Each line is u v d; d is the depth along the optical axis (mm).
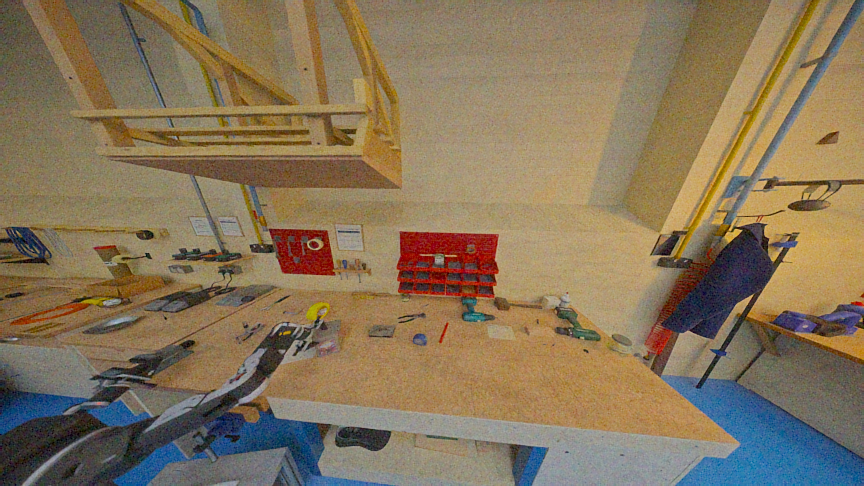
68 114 1339
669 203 985
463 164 1248
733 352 1256
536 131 1149
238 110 466
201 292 1274
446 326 963
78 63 487
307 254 1251
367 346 826
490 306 1168
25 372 1040
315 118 476
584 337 874
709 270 959
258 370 439
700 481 839
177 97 1243
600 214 1180
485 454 834
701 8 896
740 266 878
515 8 966
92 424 362
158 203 1436
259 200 1142
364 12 1018
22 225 1358
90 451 312
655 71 1009
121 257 1277
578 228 1077
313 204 1366
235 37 905
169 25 641
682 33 950
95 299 1103
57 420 344
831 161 1086
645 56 991
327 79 1140
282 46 1100
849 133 1035
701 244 1026
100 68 1218
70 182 1532
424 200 1353
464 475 768
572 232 1059
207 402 369
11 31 1184
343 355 775
